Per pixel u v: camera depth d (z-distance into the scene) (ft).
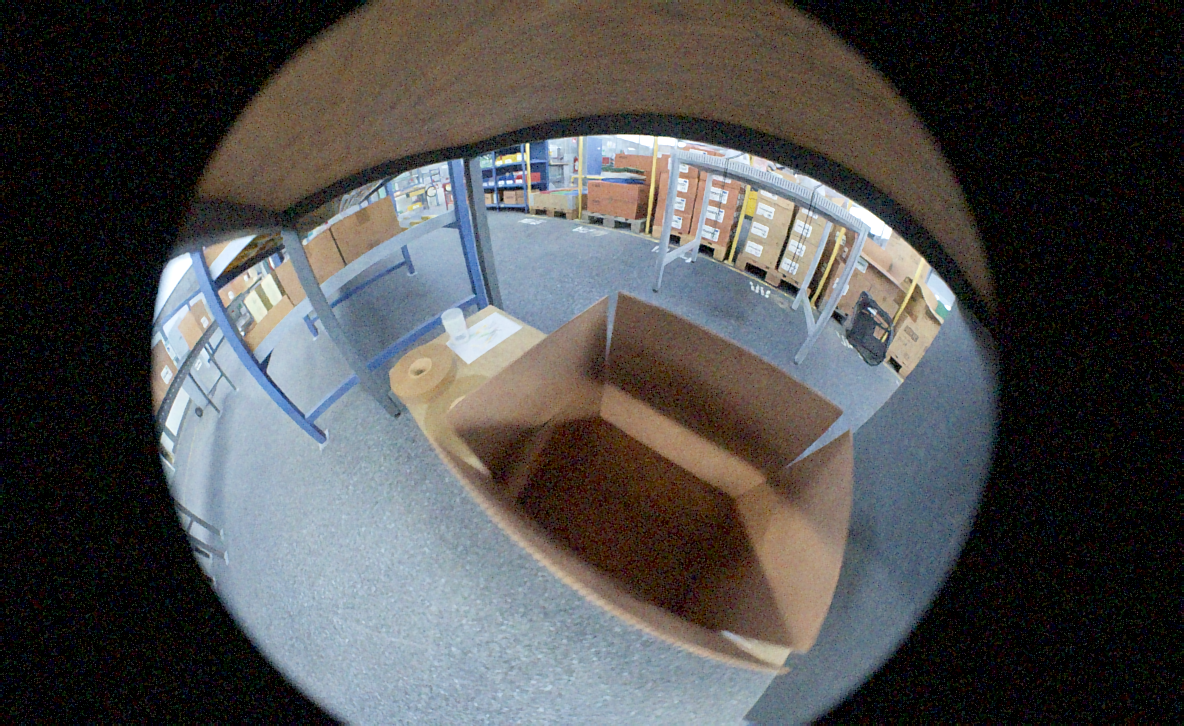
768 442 1.026
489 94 0.513
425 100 0.390
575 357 1.207
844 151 0.253
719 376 1.075
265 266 7.317
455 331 2.491
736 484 1.357
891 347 3.197
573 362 1.212
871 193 0.327
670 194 3.284
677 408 1.361
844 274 1.957
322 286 1.675
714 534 1.278
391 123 0.463
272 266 7.771
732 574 0.771
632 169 6.772
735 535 1.045
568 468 1.680
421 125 0.651
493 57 0.241
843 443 0.619
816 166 0.488
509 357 2.490
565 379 1.220
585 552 1.267
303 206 0.764
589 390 1.519
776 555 0.602
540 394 1.100
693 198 5.884
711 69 0.230
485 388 0.813
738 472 1.288
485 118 0.862
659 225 7.224
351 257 1.881
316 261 1.499
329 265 1.673
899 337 2.832
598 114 0.971
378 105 0.267
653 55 0.239
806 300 3.732
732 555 0.911
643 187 7.020
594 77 0.434
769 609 0.395
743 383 1.000
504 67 0.312
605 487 1.580
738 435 1.147
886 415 0.650
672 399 1.348
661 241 3.950
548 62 0.315
